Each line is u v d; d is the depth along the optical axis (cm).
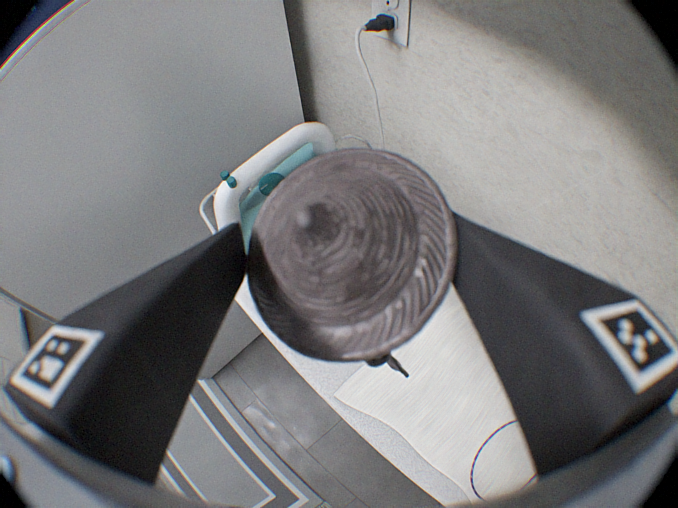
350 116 61.5
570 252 38.9
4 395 72.4
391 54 40.8
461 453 33.1
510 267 5.6
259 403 118.4
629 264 28.9
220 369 125.6
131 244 52.8
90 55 23.9
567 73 21.9
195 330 6.7
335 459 106.3
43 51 16.5
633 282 29.3
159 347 5.1
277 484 101.5
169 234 59.6
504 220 48.0
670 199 17.7
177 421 5.2
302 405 117.3
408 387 38.0
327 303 8.3
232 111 51.2
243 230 43.8
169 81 37.5
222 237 8.8
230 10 34.9
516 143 35.7
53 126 26.1
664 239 21.0
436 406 36.5
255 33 41.6
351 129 64.8
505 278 5.6
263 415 116.0
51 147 27.8
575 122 25.6
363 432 36.0
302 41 52.6
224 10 34.2
